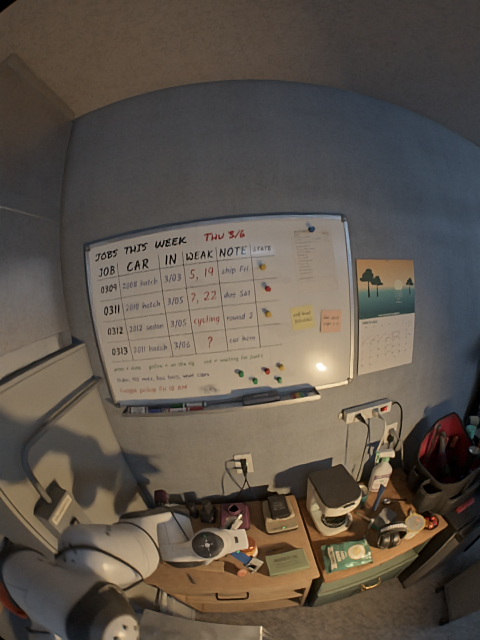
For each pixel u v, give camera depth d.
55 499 0.317
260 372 0.770
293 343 0.761
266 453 0.853
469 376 0.924
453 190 0.717
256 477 0.877
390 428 0.897
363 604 0.551
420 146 0.665
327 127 0.633
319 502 0.687
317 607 0.621
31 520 0.224
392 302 0.776
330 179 0.678
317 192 0.684
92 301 0.666
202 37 0.310
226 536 0.397
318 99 0.602
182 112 0.576
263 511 0.779
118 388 0.734
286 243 0.698
